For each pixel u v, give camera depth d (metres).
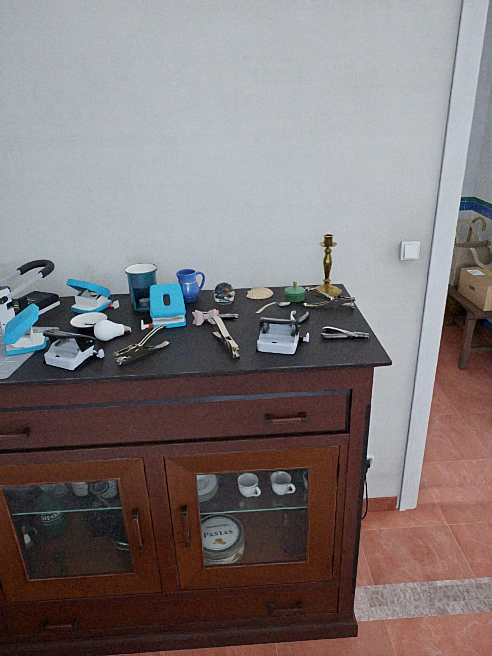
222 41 1.514
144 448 1.427
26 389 1.328
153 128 1.603
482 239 3.803
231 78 1.557
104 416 1.378
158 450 1.433
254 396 1.382
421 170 1.704
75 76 1.531
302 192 1.712
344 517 1.579
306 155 1.663
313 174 1.690
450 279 3.606
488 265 3.398
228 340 1.365
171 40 1.506
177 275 1.670
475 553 2.100
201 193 1.695
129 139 1.613
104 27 1.482
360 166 1.687
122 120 1.589
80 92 1.549
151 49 1.512
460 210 3.940
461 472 2.535
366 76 1.575
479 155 3.776
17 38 1.482
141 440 1.418
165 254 1.775
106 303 1.686
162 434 1.413
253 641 1.777
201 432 1.418
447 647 1.756
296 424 1.425
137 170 1.653
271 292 1.754
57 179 1.651
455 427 2.863
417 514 2.298
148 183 1.672
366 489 2.208
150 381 1.339
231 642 1.773
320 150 1.659
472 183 3.860
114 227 1.726
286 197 1.716
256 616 1.750
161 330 1.391
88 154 1.625
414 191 1.732
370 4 1.496
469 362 3.514
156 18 1.480
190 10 1.477
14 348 1.403
